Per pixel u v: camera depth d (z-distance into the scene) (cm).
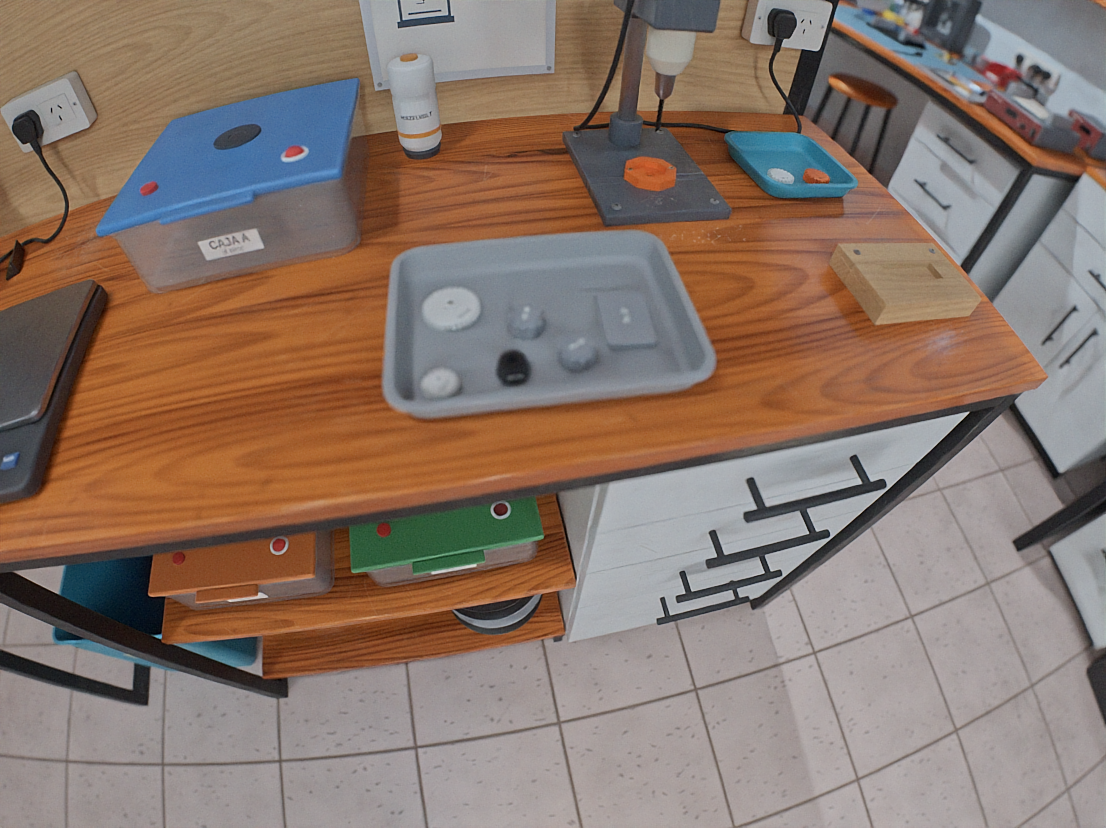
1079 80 111.0
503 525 64.0
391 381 35.1
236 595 57.9
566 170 56.3
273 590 67.5
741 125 66.0
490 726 98.3
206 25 45.2
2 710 87.7
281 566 60.1
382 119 61.5
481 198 52.7
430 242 48.3
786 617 111.1
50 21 36.8
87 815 78.7
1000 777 86.4
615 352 40.3
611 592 73.4
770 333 42.2
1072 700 93.8
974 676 100.5
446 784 91.6
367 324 42.0
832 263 47.6
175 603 65.4
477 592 68.6
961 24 137.5
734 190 55.2
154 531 31.4
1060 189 111.7
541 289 44.2
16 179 49.9
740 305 44.1
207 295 44.5
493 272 45.3
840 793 89.0
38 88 41.0
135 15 40.9
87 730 89.4
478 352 40.1
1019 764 87.3
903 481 61.7
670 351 40.5
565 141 58.8
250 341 41.0
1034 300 124.1
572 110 65.9
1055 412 122.9
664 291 43.3
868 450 49.9
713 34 58.9
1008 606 109.7
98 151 52.3
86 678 78.1
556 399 36.3
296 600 66.9
